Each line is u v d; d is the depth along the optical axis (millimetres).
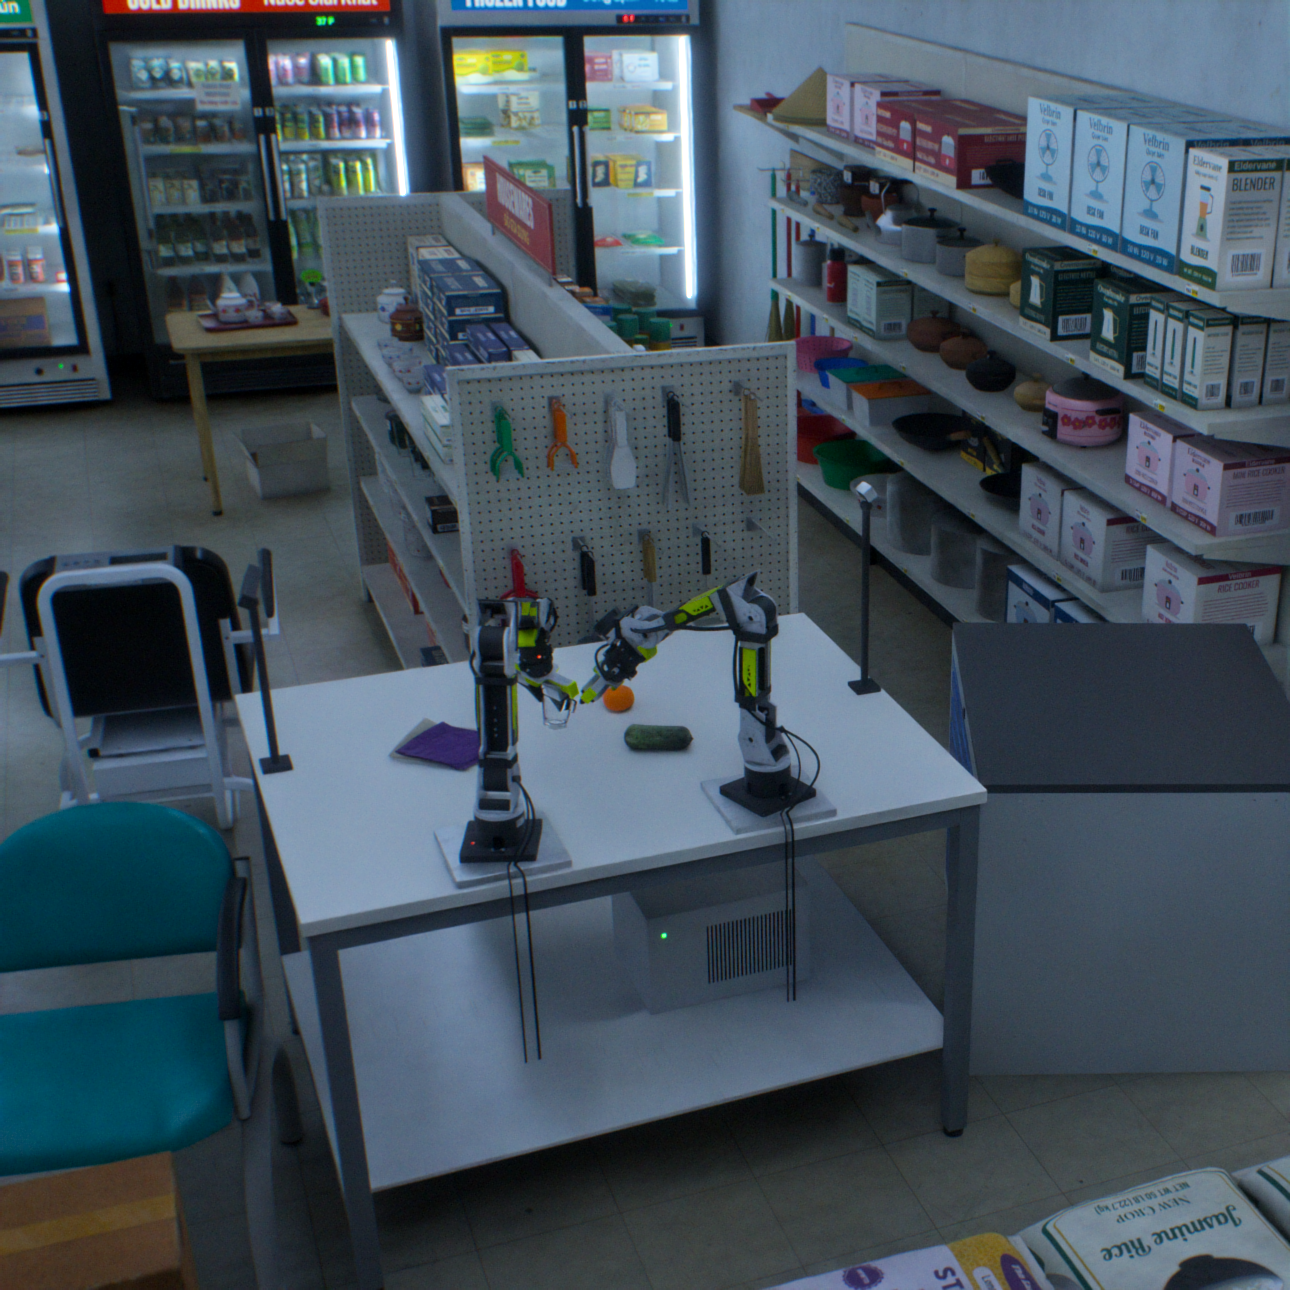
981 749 4232
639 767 3859
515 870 3426
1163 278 5096
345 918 3301
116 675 4652
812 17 8302
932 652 6737
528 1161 4081
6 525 7624
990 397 6471
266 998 4612
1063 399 5894
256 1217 3575
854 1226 3926
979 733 4308
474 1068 3992
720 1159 4110
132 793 4727
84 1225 2294
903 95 6857
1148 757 4224
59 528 7611
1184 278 5003
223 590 4613
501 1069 3992
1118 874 4202
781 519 4924
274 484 8016
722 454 4775
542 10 9129
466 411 4449
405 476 5846
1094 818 4132
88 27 9069
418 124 9904
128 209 8737
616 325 5428
